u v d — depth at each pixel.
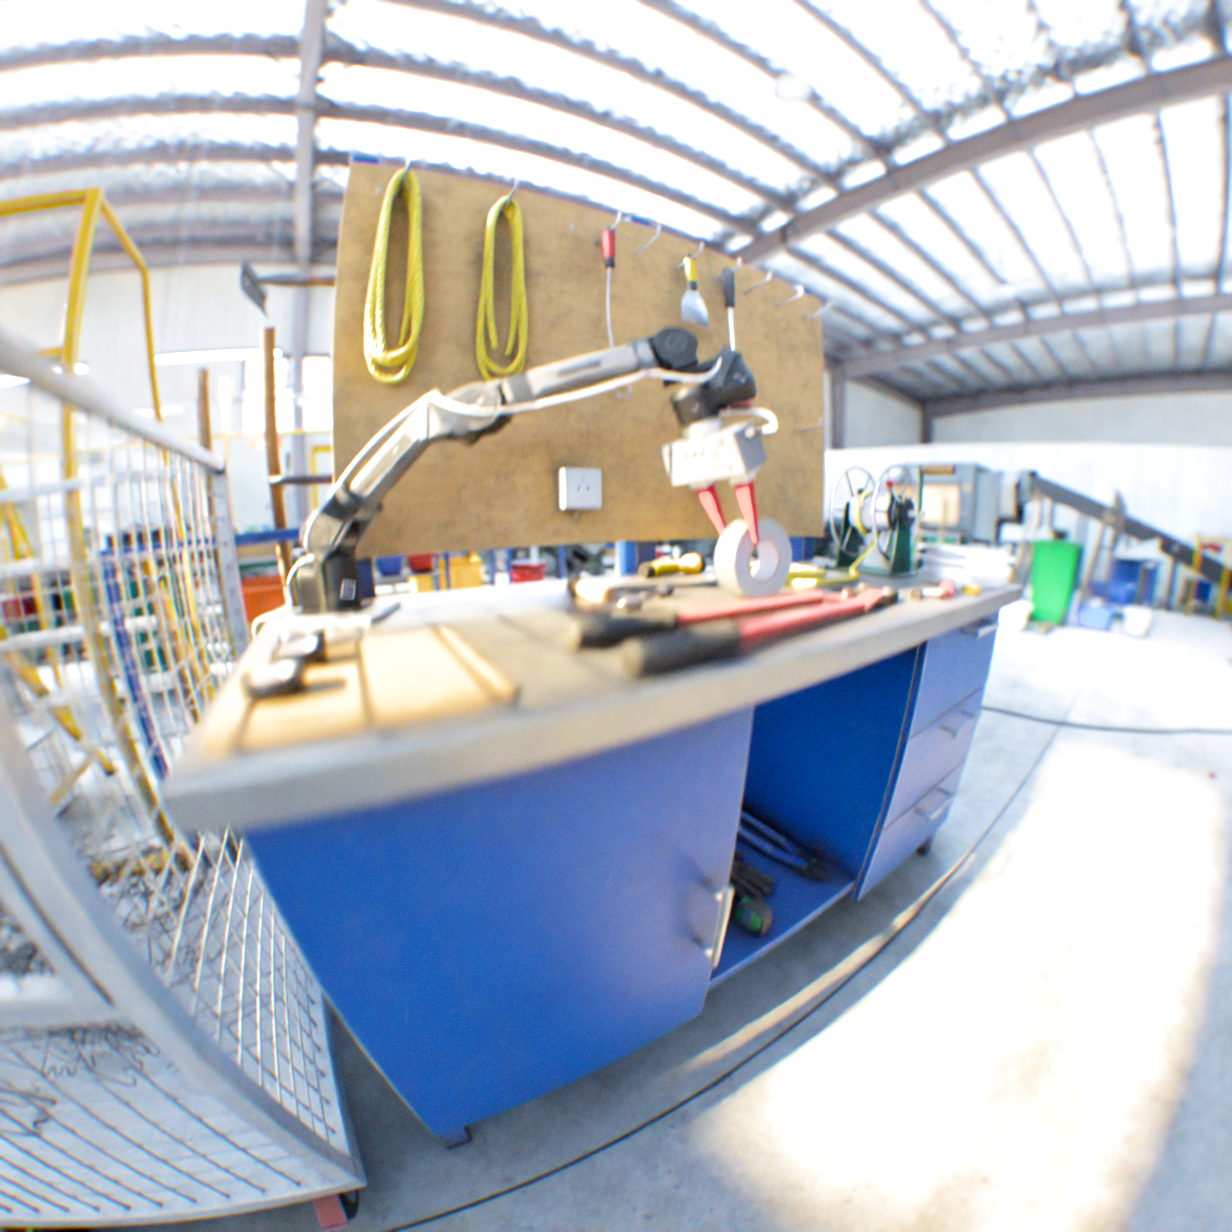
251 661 0.420
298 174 4.828
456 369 0.771
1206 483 5.068
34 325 5.110
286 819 0.238
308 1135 0.275
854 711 0.856
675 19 3.093
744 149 5.942
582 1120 0.523
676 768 0.449
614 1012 0.512
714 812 0.498
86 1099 0.262
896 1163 0.372
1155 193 3.704
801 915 0.790
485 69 4.020
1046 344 11.848
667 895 0.495
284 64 3.066
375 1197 0.348
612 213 8.115
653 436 1.011
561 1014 0.460
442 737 0.283
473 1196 0.377
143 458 0.391
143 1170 0.208
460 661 0.425
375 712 0.308
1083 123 2.738
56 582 3.040
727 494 1.155
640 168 6.665
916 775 0.836
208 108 3.261
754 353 1.110
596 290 0.862
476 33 3.308
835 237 8.403
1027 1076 0.441
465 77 4.078
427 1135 0.472
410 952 0.341
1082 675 2.365
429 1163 0.422
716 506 0.696
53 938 0.152
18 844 0.143
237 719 0.284
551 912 0.411
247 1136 0.315
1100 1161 0.234
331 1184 0.285
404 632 0.553
